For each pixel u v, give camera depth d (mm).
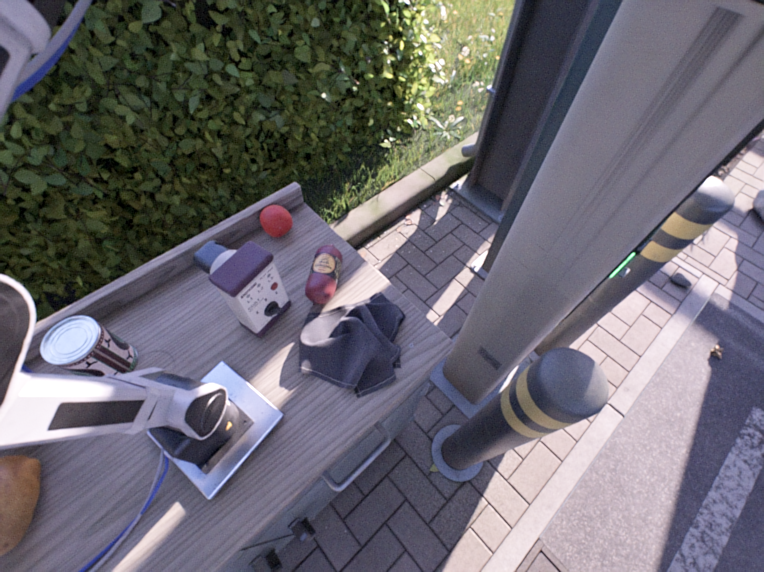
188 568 460
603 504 1246
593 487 1272
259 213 733
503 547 1175
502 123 1713
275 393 578
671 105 420
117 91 1092
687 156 437
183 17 1194
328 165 1884
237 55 1293
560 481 1280
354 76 1618
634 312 1650
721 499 1261
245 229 735
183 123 1314
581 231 605
